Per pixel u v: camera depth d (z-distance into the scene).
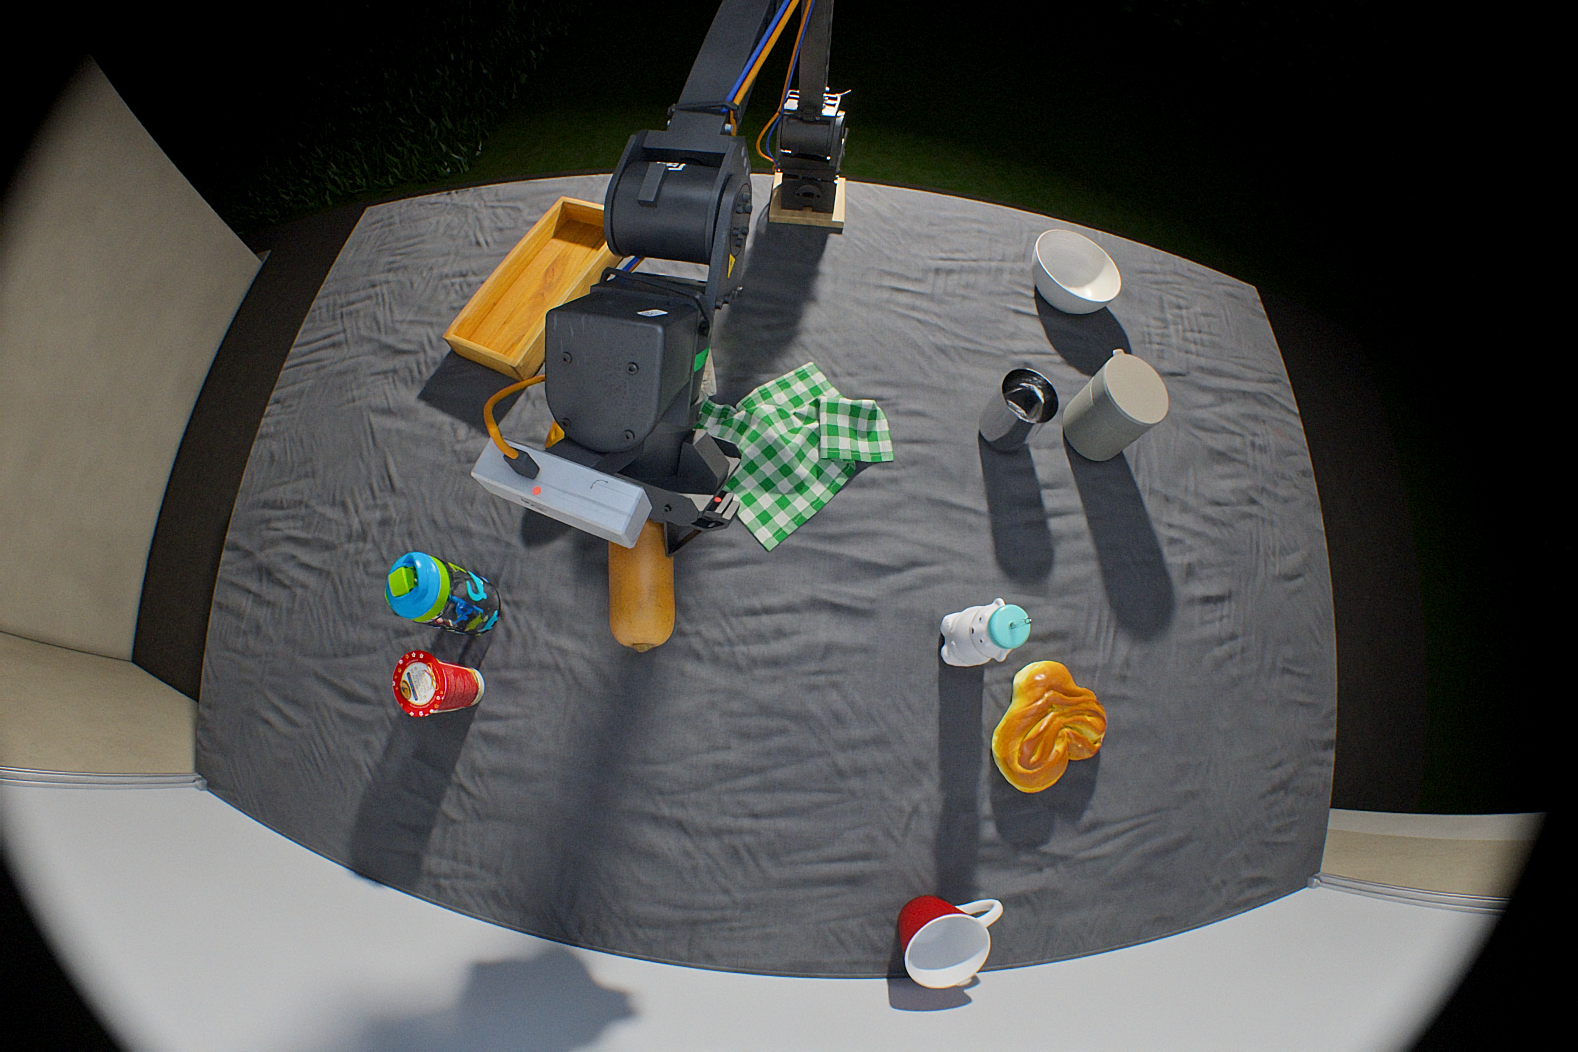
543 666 0.615
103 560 1.118
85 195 0.654
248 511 0.671
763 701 0.606
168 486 1.472
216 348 1.638
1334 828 0.912
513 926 0.520
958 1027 0.385
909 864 0.550
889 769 0.583
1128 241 0.824
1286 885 0.494
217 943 0.237
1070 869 0.539
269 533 0.660
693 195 0.252
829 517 0.667
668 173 0.254
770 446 0.662
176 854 0.325
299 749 0.570
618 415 0.257
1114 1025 0.329
